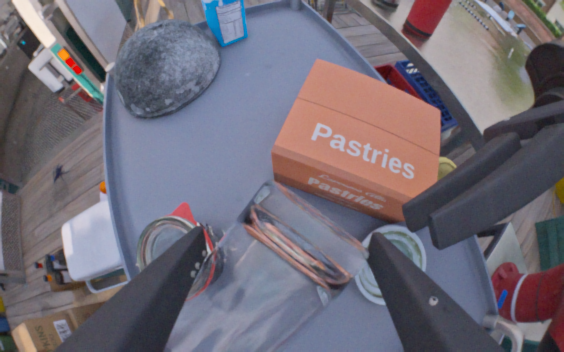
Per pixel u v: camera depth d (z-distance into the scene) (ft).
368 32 5.275
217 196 0.841
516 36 1.806
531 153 0.180
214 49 0.987
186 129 0.930
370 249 0.296
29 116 4.210
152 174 0.858
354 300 0.731
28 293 2.350
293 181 0.784
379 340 0.673
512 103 1.112
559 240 2.488
